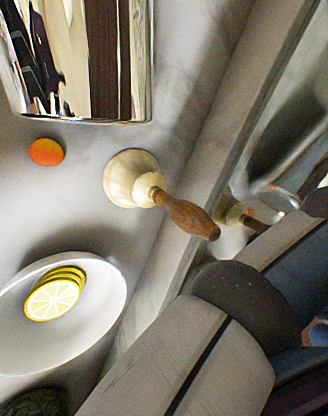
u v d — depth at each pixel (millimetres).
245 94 256
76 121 138
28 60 127
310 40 226
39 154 213
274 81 244
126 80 141
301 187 198
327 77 205
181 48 254
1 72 142
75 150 236
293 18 232
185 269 289
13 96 143
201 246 275
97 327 288
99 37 126
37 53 125
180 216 173
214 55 277
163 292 298
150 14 150
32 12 118
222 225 255
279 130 226
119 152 257
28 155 219
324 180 187
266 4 263
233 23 275
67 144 231
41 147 212
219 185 269
